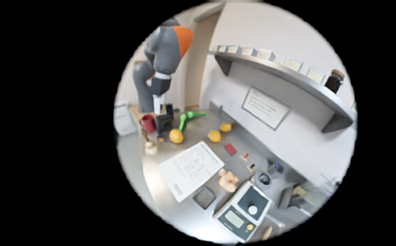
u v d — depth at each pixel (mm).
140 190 454
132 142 814
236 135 675
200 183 313
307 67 292
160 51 166
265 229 190
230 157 489
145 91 451
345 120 169
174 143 421
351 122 132
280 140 493
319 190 319
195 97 2124
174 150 389
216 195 293
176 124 539
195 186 293
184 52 232
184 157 382
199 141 504
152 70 426
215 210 238
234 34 477
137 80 349
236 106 661
